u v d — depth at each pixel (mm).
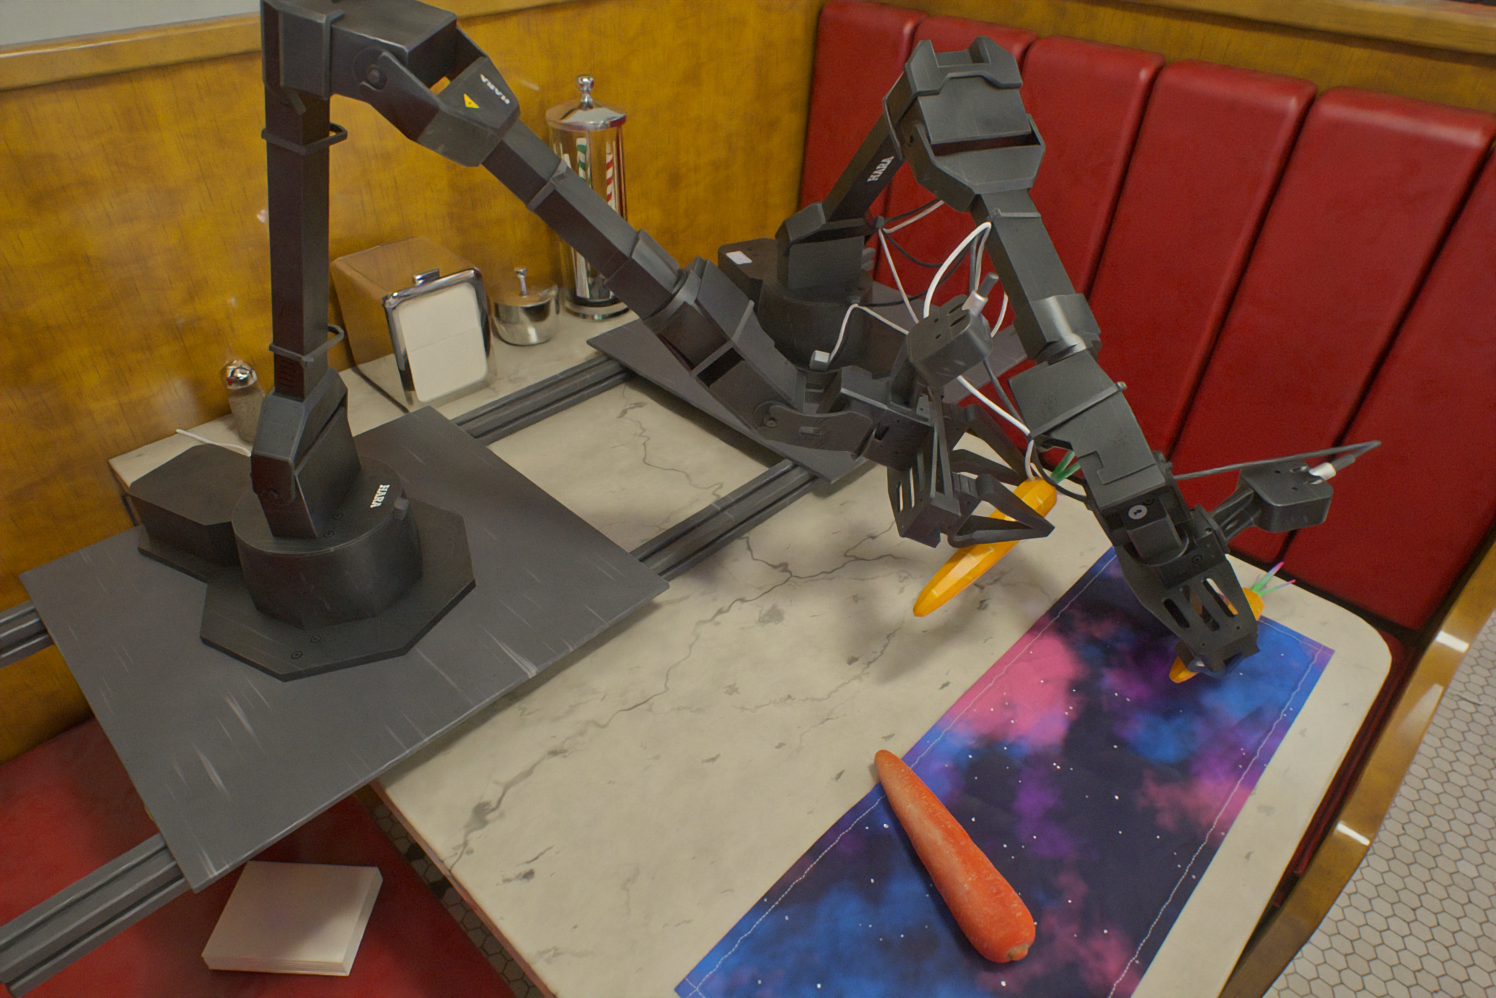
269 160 529
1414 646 1241
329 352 1078
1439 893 1391
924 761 668
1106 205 1213
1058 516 896
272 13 478
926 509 584
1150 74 1125
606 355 1070
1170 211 1157
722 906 581
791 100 1458
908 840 618
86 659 687
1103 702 714
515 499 846
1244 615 625
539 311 1117
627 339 1090
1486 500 1038
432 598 730
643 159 1293
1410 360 1039
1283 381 1139
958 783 654
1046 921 575
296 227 553
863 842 616
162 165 872
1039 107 1222
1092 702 713
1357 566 1160
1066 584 820
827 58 1420
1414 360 1036
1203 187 1120
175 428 988
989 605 797
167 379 960
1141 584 686
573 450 973
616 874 597
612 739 681
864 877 597
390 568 712
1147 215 1178
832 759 670
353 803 967
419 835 623
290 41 463
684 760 667
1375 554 1140
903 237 1446
